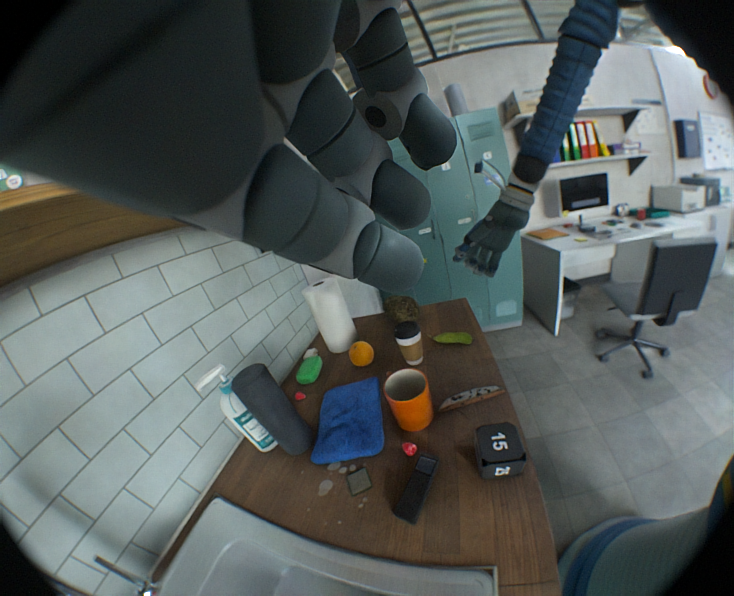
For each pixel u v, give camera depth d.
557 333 1.362
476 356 0.451
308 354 0.678
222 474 0.343
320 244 0.053
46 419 0.116
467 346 0.493
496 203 0.450
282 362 0.635
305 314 0.805
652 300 0.591
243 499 0.286
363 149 0.062
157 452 0.257
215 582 0.154
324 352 0.696
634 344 0.848
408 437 0.334
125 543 0.133
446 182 1.329
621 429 0.611
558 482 0.605
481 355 0.448
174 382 0.329
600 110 0.886
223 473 0.345
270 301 0.641
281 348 0.644
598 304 1.416
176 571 0.150
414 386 0.388
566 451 0.700
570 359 1.135
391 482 0.270
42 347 0.135
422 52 2.269
